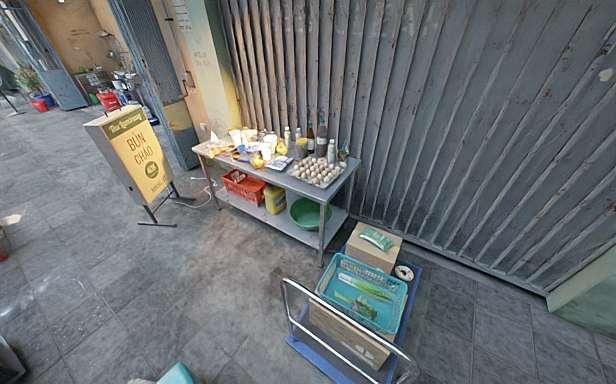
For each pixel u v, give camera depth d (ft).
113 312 5.218
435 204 5.497
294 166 5.321
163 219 7.622
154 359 4.445
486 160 4.393
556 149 3.739
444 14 3.586
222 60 6.636
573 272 4.499
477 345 4.411
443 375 4.070
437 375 4.073
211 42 6.258
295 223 6.242
